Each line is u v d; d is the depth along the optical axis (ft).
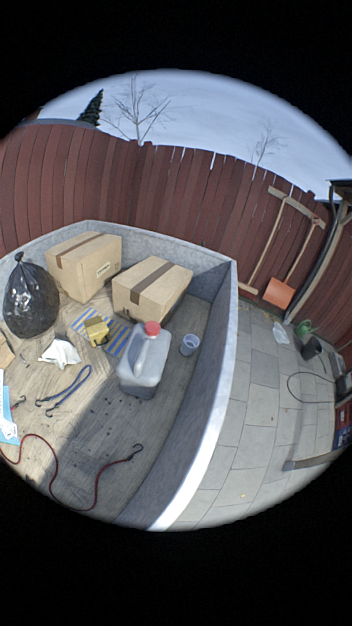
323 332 5.160
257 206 4.031
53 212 2.685
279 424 2.314
